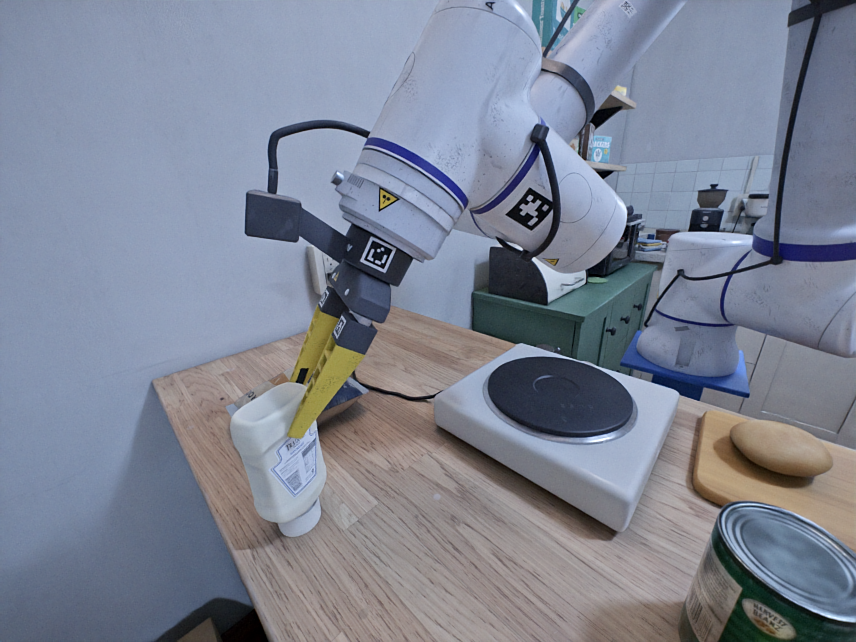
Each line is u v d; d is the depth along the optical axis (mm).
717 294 633
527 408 401
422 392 558
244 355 707
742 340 1565
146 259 580
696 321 691
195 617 786
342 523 337
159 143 558
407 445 441
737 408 1650
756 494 339
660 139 2016
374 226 254
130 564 663
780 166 490
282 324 784
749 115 1732
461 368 632
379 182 245
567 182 287
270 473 280
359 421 491
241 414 276
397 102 246
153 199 569
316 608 267
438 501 359
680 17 1807
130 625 687
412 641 246
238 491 377
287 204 198
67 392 543
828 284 488
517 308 1186
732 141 1803
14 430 509
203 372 642
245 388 584
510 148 260
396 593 276
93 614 635
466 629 252
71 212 503
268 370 643
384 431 468
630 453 342
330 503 360
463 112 239
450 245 1154
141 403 620
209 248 645
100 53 488
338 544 317
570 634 247
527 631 249
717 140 1843
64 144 483
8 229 462
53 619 592
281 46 655
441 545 314
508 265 1175
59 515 568
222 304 683
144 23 513
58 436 547
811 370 1434
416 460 416
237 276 692
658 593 270
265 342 765
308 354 327
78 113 486
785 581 180
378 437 457
